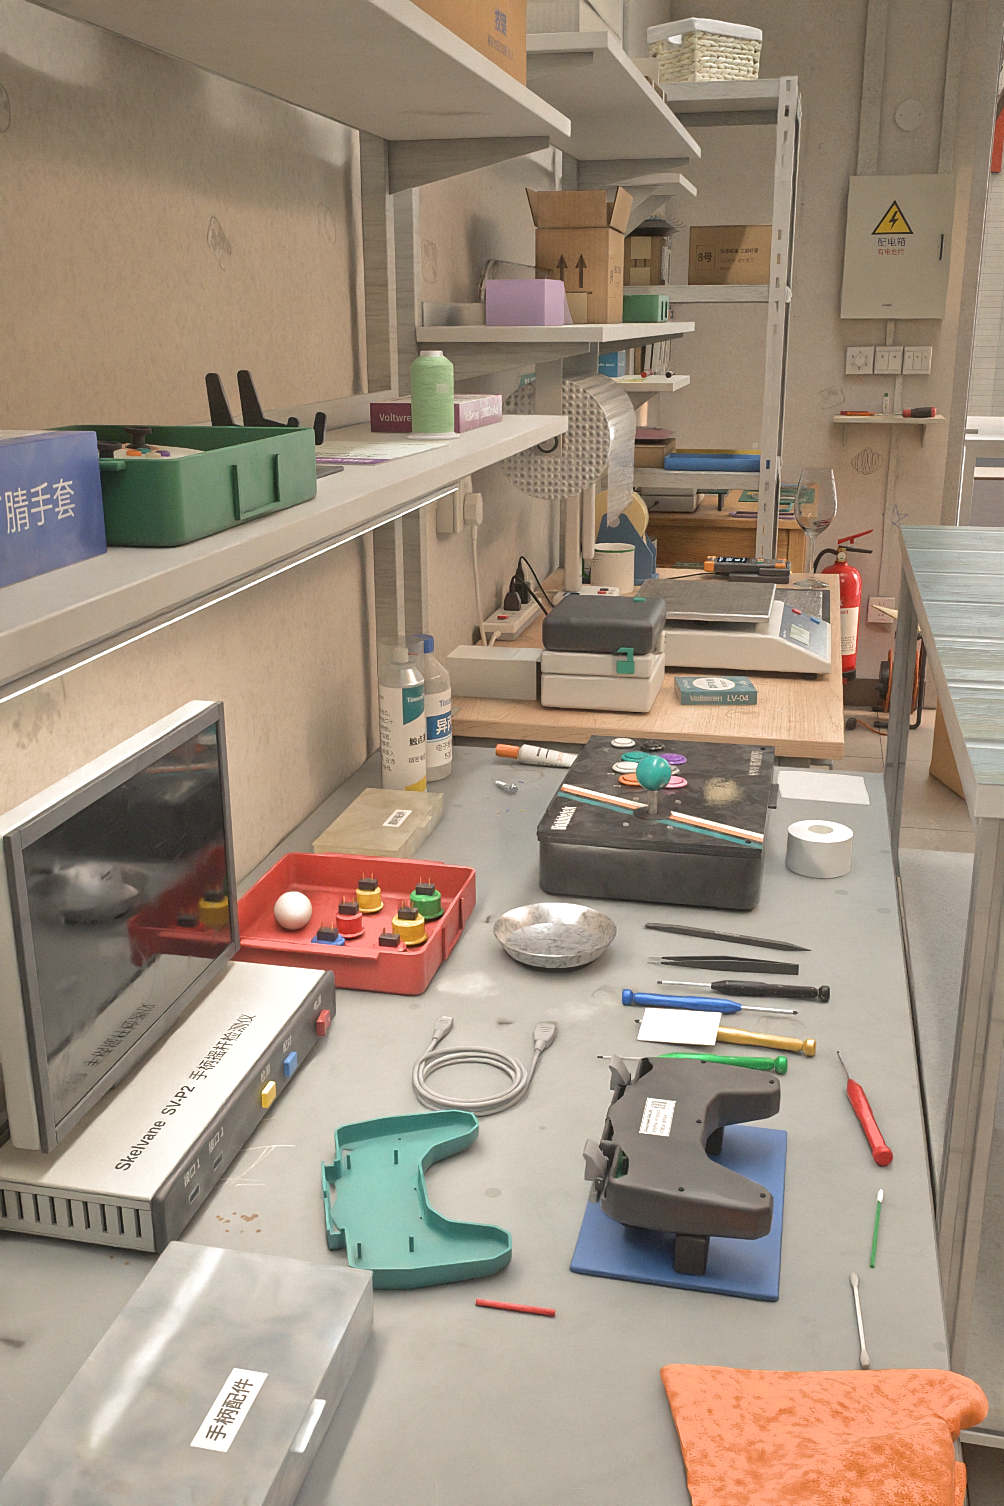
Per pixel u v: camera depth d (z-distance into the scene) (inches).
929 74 165.06
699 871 49.93
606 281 79.61
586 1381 28.24
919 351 173.02
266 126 52.64
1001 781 48.20
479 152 60.22
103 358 41.89
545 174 103.05
